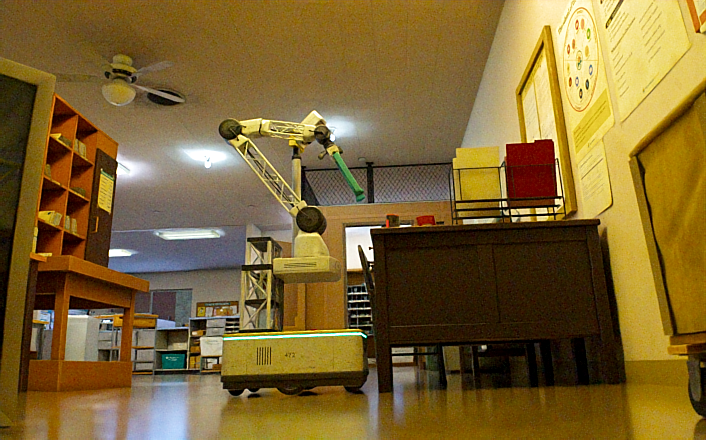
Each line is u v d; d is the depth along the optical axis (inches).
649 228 44.20
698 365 40.03
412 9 178.73
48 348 456.17
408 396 83.16
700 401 40.04
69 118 153.64
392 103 243.41
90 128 163.56
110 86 191.86
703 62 66.49
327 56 204.40
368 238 464.13
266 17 180.30
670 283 41.78
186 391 123.21
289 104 241.23
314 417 56.20
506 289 100.39
